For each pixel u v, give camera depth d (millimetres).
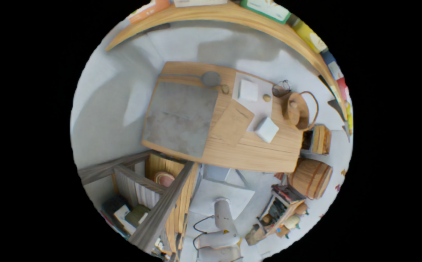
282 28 60
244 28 195
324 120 552
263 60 340
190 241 1062
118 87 230
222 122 459
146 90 426
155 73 447
